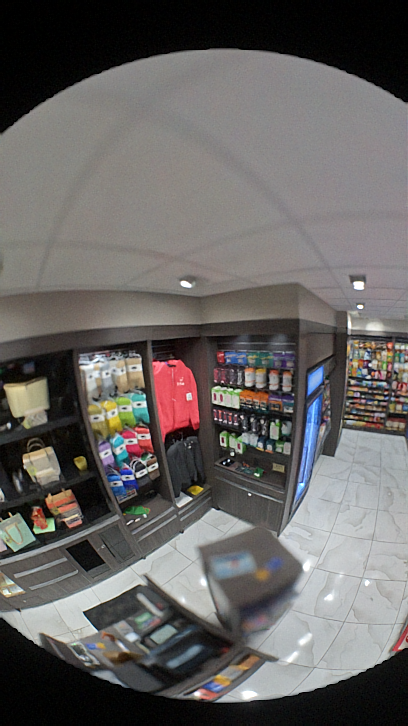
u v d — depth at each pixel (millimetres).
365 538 1664
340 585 1128
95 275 962
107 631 333
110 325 1392
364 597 837
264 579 510
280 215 538
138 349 1841
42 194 218
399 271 841
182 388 2238
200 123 162
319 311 2117
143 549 1699
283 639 634
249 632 492
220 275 1328
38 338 962
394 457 3168
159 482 2136
